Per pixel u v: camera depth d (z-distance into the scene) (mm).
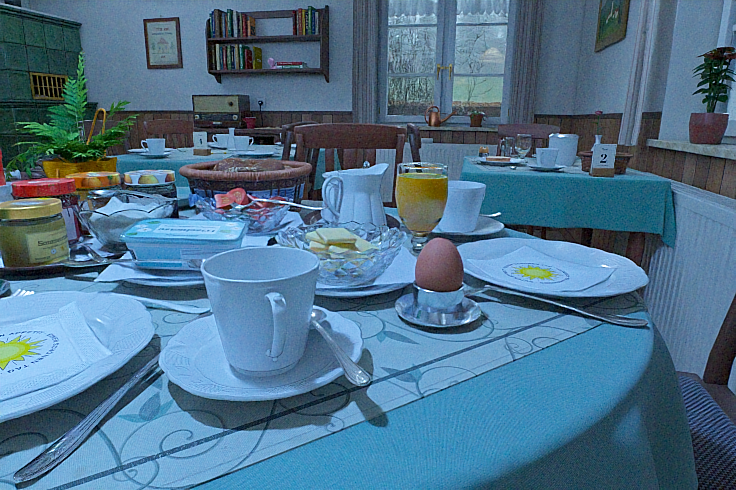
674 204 1490
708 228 1263
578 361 352
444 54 4027
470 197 675
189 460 243
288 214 754
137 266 500
